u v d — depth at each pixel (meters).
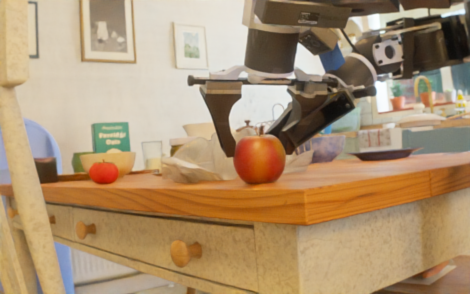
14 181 0.477
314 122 0.584
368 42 0.644
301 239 0.491
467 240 0.711
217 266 0.610
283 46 0.511
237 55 3.584
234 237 0.579
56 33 2.793
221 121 0.543
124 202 0.741
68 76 2.823
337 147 1.288
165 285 3.082
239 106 3.561
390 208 0.594
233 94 0.534
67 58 2.825
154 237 0.741
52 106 2.754
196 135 1.076
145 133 3.099
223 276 0.601
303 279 0.490
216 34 3.485
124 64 3.044
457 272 1.171
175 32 3.257
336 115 0.583
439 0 0.432
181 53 3.281
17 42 0.458
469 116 2.927
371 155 1.093
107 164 0.954
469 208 0.719
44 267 0.488
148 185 0.757
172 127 3.219
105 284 2.844
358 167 0.803
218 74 0.527
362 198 0.483
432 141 1.466
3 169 1.953
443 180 0.580
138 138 3.068
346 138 3.444
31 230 0.481
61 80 2.796
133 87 3.071
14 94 0.474
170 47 3.252
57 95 2.776
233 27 3.581
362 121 4.046
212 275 0.620
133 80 3.074
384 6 0.453
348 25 4.117
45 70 2.742
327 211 0.452
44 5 2.757
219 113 0.539
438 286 1.075
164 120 3.187
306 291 0.491
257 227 0.537
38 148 2.151
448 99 3.436
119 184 0.884
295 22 0.455
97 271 2.769
